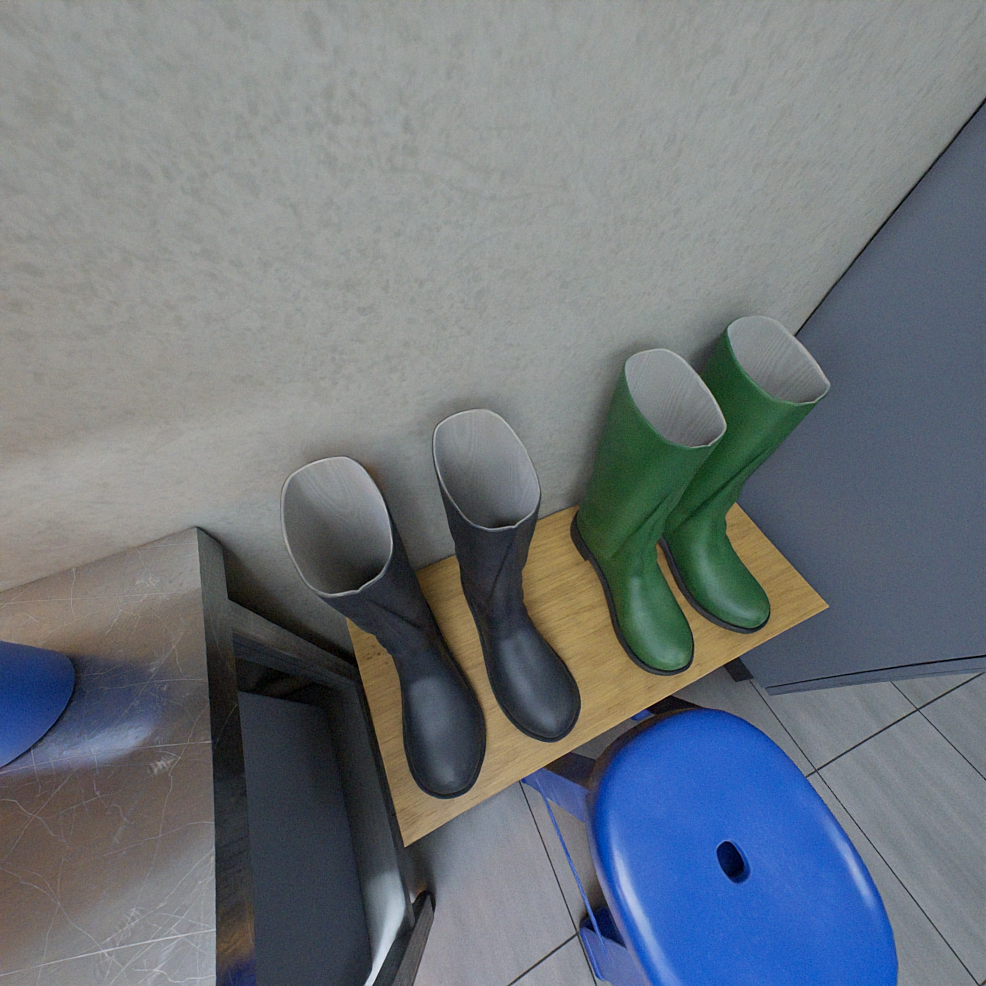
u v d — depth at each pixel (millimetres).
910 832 853
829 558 638
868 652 639
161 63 171
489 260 290
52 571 352
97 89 170
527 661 526
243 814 292
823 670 728
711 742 522
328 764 693
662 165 290
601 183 281
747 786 501
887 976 430
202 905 245
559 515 705
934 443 475
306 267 245
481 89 215
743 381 412
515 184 258
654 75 245
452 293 299
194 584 344
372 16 183
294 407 320
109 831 263
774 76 278
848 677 691
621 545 555
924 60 321
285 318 263
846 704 964
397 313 293
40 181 182
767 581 642
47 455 273
